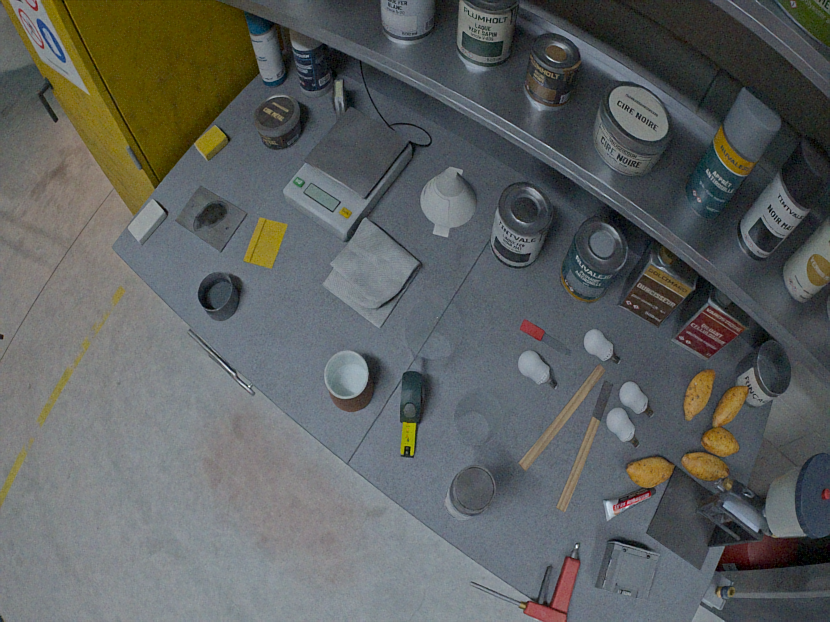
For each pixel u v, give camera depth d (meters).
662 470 0.878
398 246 1.053
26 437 1.831
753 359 0.912
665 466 0.882
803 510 0.500
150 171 1.145
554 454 0.942
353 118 1.132
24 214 2.243
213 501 1.774
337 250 1.088
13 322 2.023
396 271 1.046
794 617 1.049
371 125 1.124
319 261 1.080
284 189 1.090
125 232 1.118
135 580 1.655
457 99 0.706
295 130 1.155
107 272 2.099
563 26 0.784
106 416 1.875
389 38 0.762
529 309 1.040
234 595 1.657
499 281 1.061
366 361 1.007
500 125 0.693
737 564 1.359
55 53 0.869
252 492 1.788
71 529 1.707
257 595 1.660
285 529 1.745
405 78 0.738
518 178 1.147
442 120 1.175
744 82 0.615
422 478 0.932
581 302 1.043
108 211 2.214
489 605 1.650
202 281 1.015
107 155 1.314
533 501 0.914
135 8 0.831
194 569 1.684
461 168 1.156
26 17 0.810
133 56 0.903
